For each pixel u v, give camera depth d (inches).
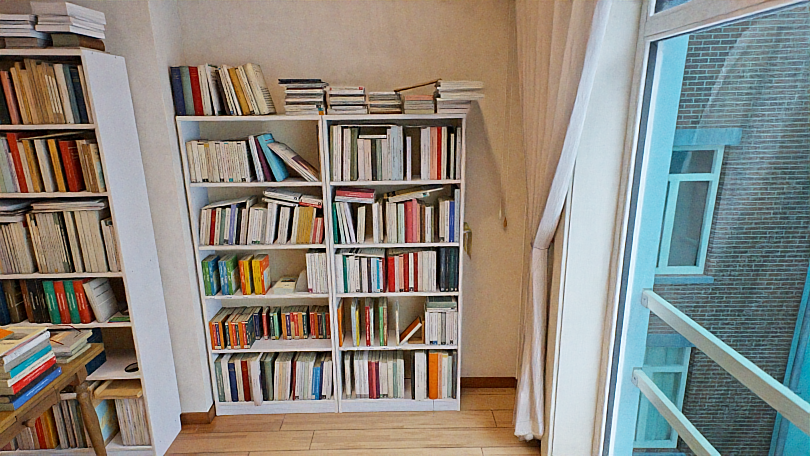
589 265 80.52
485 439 99.92
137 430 93.56
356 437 101.01
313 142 101.03
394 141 93.16
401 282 101.13
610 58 71.77
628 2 69.77
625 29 70.73
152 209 93.78
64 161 79.64
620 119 74.15
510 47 97.29
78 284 85.41
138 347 88.40
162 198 93.21
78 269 84.65
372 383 107.50
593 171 76.27
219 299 109.60
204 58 97.54
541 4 74.63
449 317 103.39
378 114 91.24
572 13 64.09
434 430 102.80
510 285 111.17
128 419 92.81
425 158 94.02
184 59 97.28
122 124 84.32
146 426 93.33
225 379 106.88
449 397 108.61
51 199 85.36
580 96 63.95
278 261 108.09
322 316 107.37
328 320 107.71
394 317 111.97
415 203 96.62
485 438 100.21
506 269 110.10
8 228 82.75
